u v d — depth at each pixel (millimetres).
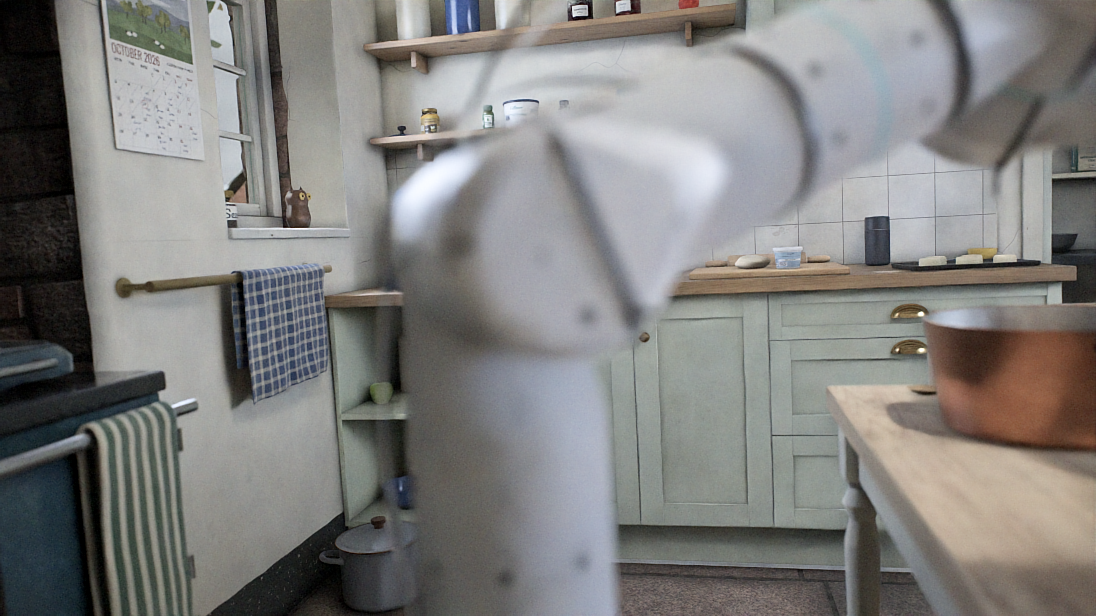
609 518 479
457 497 438
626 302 371
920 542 773
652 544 2498
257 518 2151
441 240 355
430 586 461
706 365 2350
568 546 444
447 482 440
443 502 443
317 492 2485
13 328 1650
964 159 592
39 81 1575
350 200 2777
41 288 1619
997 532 718
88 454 1223
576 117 364
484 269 347
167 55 1849
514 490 431
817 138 413
